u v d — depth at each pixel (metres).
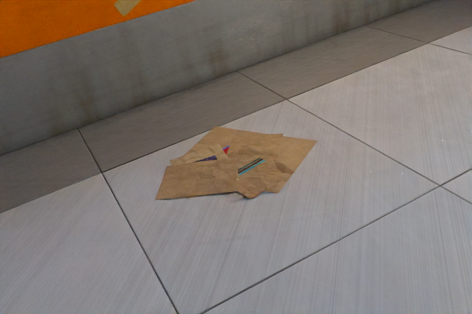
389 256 0.851
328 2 1.800
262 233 0.960
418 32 1.765
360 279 0.817
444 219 0.907
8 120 1.428
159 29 1.534
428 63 1.519
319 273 0.844
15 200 1.225
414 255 0.843
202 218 1.034
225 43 1.666
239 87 1.605
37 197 1.220
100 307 0.862
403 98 1.347
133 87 1.572
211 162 1.209
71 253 1.006
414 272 0.811
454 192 0.970
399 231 0.900
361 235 0.908
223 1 1.599
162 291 0.870
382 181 1.039
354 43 1.776
